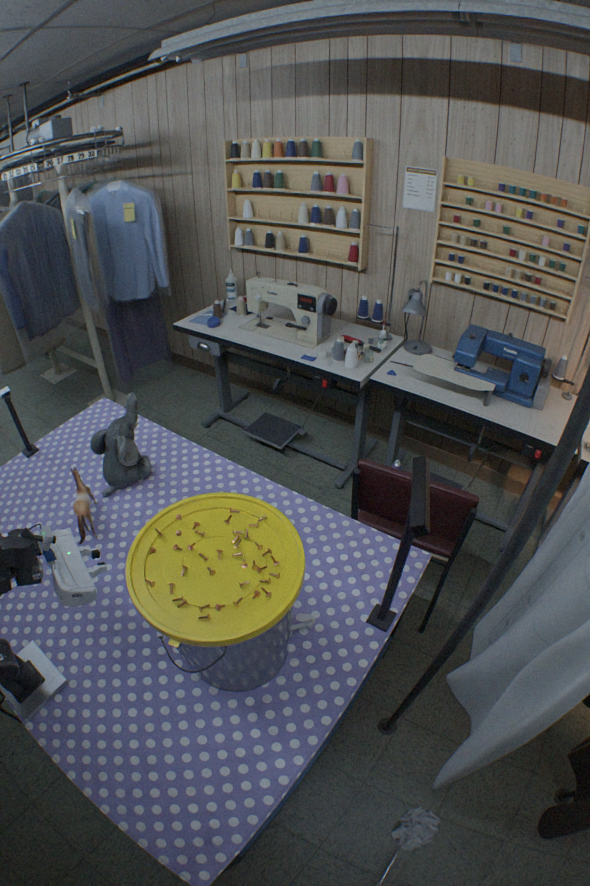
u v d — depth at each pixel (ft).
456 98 4.480
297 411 9.710
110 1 3.037
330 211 6.500
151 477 4.641
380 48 4.509
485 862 2.821
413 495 2.284
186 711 2.663
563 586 1.587
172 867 1.696
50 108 7.948
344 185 6.075
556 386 6.062
